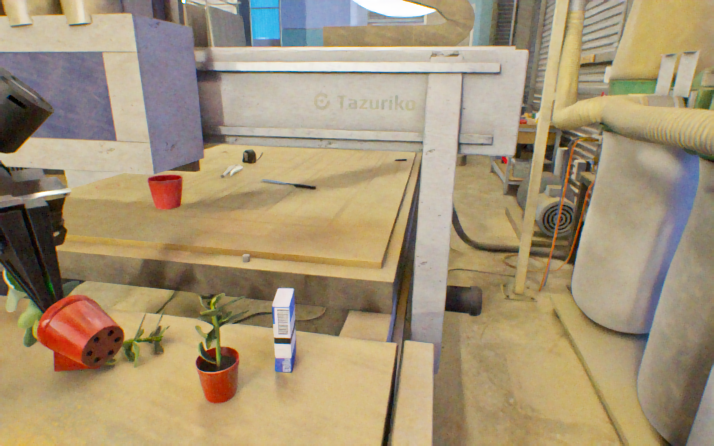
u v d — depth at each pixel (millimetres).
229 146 2658
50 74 896
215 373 526
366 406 548
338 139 1082
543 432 1654
